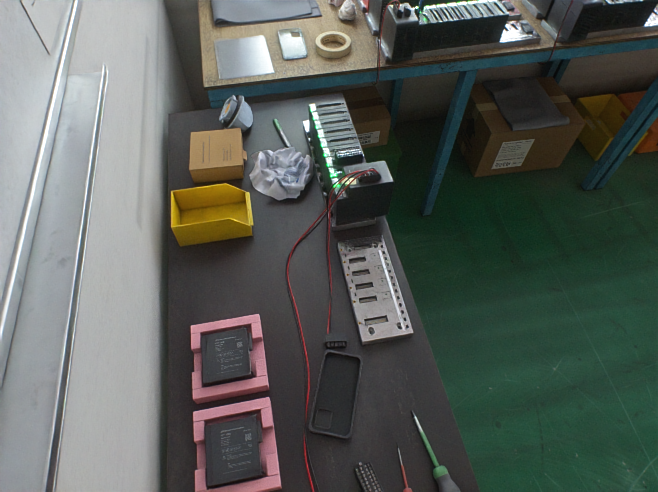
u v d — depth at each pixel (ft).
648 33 4.700
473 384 5.215
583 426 4.957
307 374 2.792
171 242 3.355
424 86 7.275
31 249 1.469
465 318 5.691
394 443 2.568
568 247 6.320
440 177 5.936
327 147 3.449
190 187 3.667
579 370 5.316
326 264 3.252
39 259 1.447
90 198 1.585
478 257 6.217
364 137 6.186
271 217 3.494
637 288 5.950
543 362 5.369
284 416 2.649
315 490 2.431
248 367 2.669
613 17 4.504
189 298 3.089
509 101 6.673
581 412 5.042
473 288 5.938
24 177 1.531
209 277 3.185
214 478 2.333
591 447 4.835
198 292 3.116
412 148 7.436
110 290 2.249
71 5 2.226
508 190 6.920
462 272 6.078
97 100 1.842
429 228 6.497
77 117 1.840
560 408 5.066
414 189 6.923
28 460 1.112
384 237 3.391
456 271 6.086
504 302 5.822
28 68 1.682
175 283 3.156
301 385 2.753
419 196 6.842
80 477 1.665
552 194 6.878
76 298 1.354
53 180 1.642
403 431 2.605
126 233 2.638
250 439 2.442
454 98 4.960
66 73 1.981
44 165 1.645
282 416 2.649
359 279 3.110
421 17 4.214
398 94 7.064
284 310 3.041
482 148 6.636
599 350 5.458
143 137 3.393
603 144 7.042
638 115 5.715
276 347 2.891
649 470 4.710
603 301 5.838
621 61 7.659
